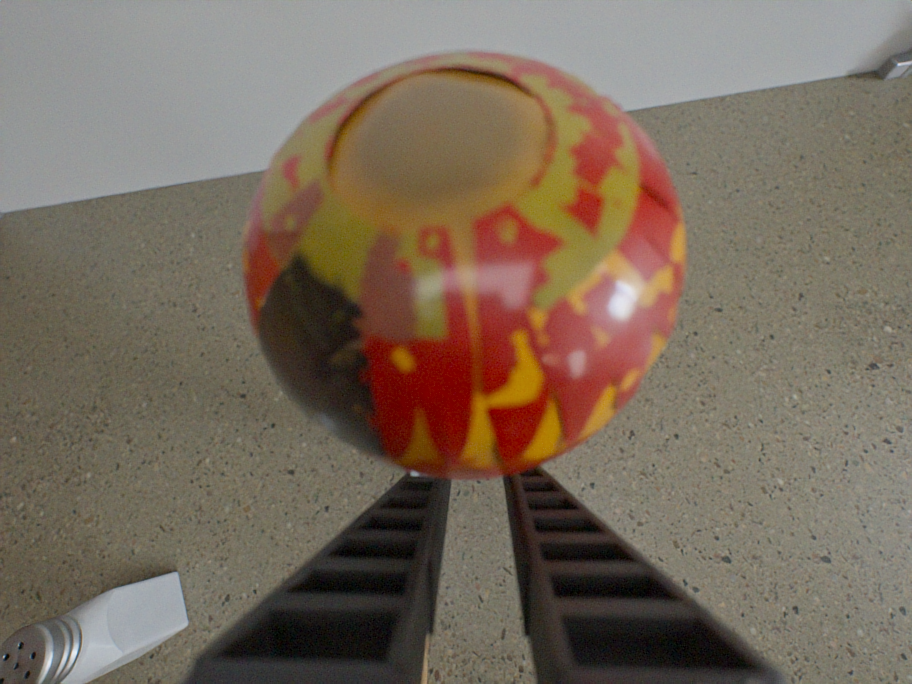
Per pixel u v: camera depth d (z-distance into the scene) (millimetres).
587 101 55
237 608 294
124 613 254
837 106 434
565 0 350
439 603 281
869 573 262
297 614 54
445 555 293
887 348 321
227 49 359
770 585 265
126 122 414
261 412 357
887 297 338
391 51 375
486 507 304
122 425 367
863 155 403
